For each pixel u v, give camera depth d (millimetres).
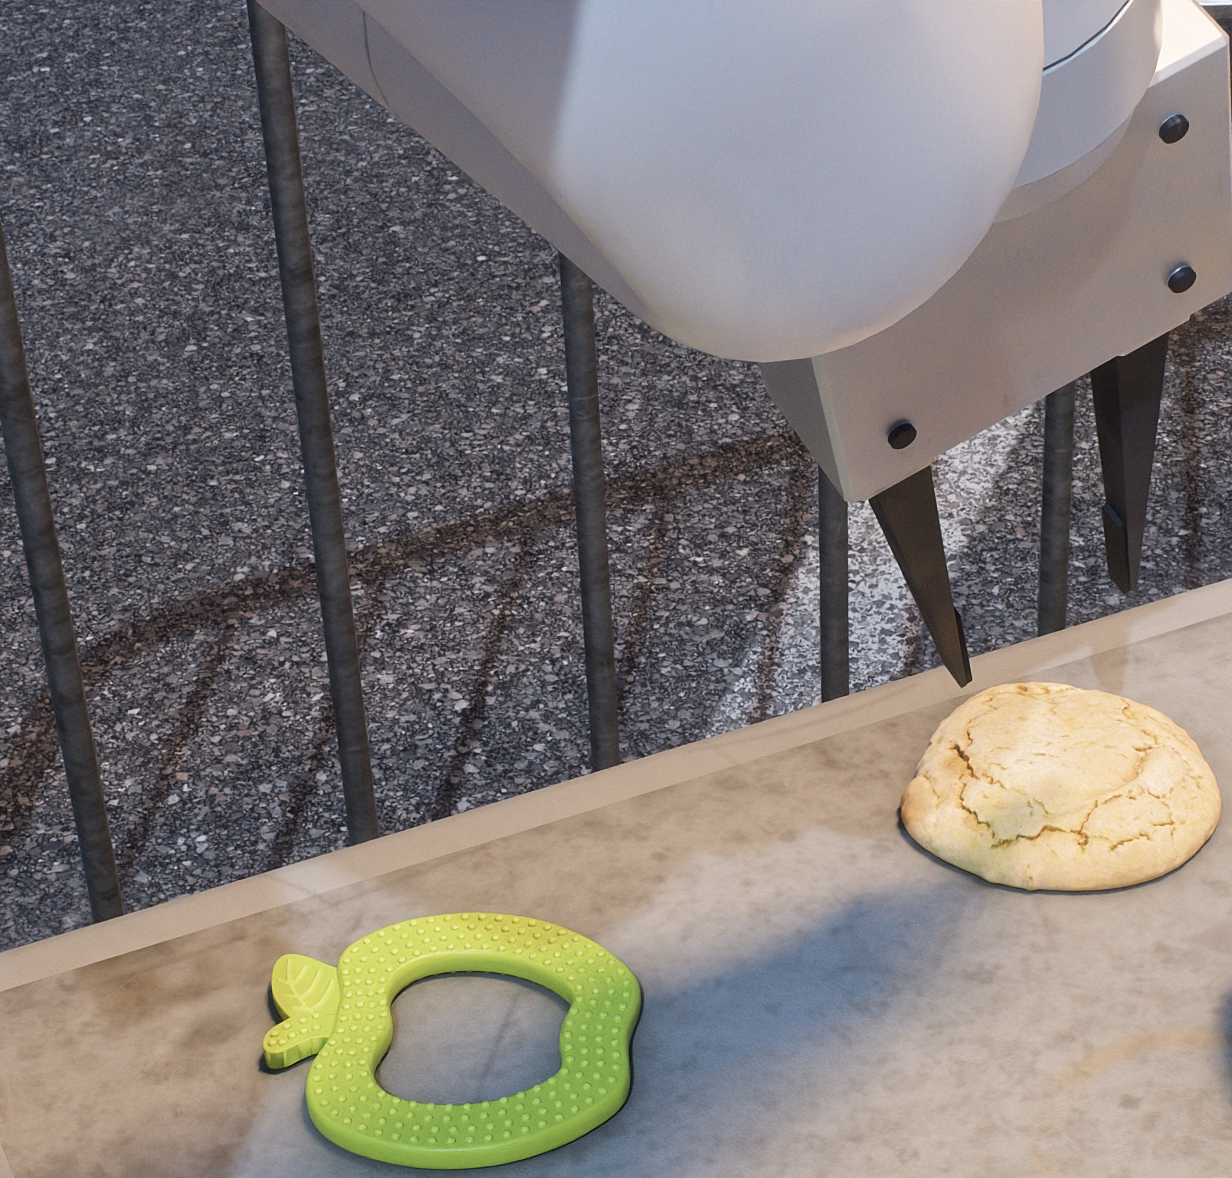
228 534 2346
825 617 1408
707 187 384
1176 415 2424
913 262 424
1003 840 789
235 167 2894
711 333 417
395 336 2598
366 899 799
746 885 796
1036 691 838
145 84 3068
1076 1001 752
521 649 2196
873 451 615
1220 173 600
